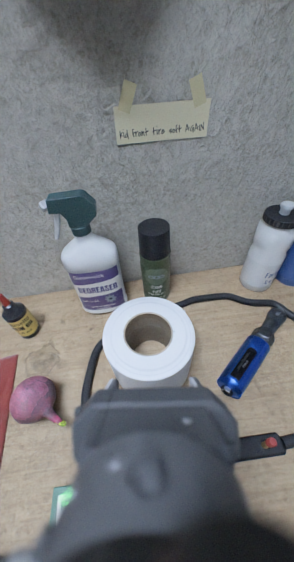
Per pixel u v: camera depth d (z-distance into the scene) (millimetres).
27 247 487
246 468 316
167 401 157
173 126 351
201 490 75
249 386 390
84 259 397
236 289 542
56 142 350
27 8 252
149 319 403
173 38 282
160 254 425
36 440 363
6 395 414
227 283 558
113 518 65
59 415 385
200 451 95
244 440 329
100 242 398
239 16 275
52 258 517
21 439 366
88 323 513
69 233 473
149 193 429
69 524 72
